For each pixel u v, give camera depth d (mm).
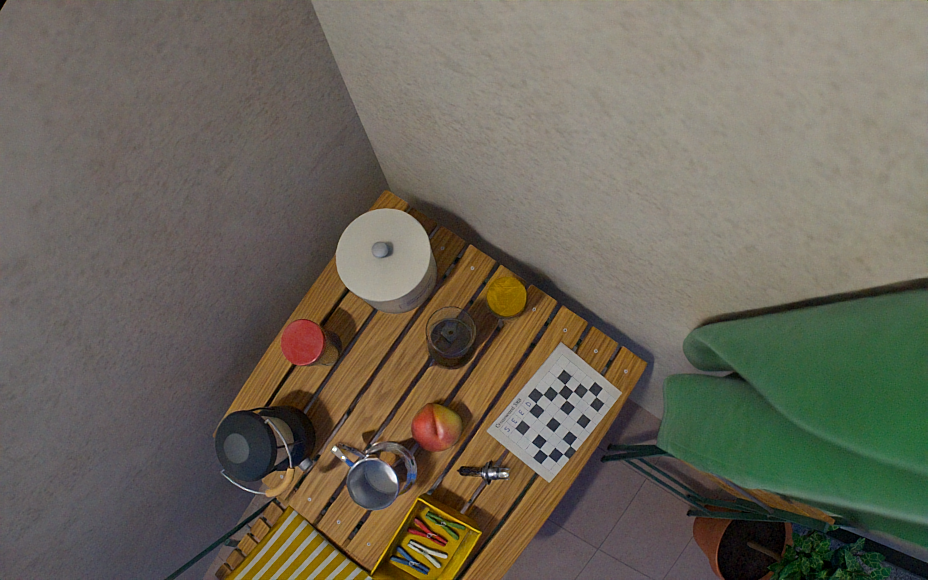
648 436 1424
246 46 413
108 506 610
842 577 714
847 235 271
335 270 810
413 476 724
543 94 385
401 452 727
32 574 509
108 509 614
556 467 729
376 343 782
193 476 881
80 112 288
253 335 824
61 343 389
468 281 802
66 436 454
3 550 437
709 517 1193
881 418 186
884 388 191
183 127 406
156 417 642
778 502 846
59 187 306
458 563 644
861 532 991
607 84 322
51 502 479
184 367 656
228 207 557
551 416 747
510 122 462
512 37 337
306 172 678
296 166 644
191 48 351
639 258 552
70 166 306
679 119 305
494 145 531
